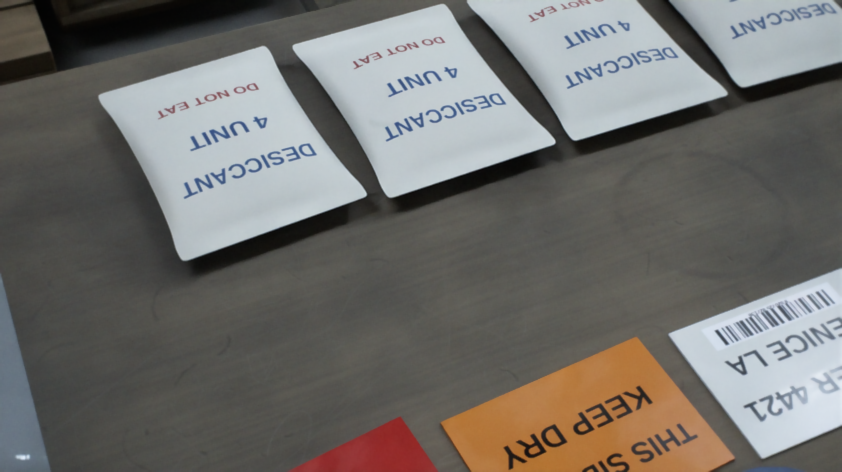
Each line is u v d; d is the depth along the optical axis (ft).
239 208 1.793
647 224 1.850
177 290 1.738
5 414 1.583
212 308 1.715
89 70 2.080
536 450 1.555
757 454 1.564
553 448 1.558
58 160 1.922
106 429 1.570
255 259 1.783
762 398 1.620
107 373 1.632
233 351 1.663
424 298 1.737
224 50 2.127
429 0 2.244
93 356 1.652
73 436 1.562
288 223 1.789
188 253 1.743
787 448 1.569
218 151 1.848
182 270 1.764
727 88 2.083
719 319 1.715
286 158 1.850
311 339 1.680
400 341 1.681
